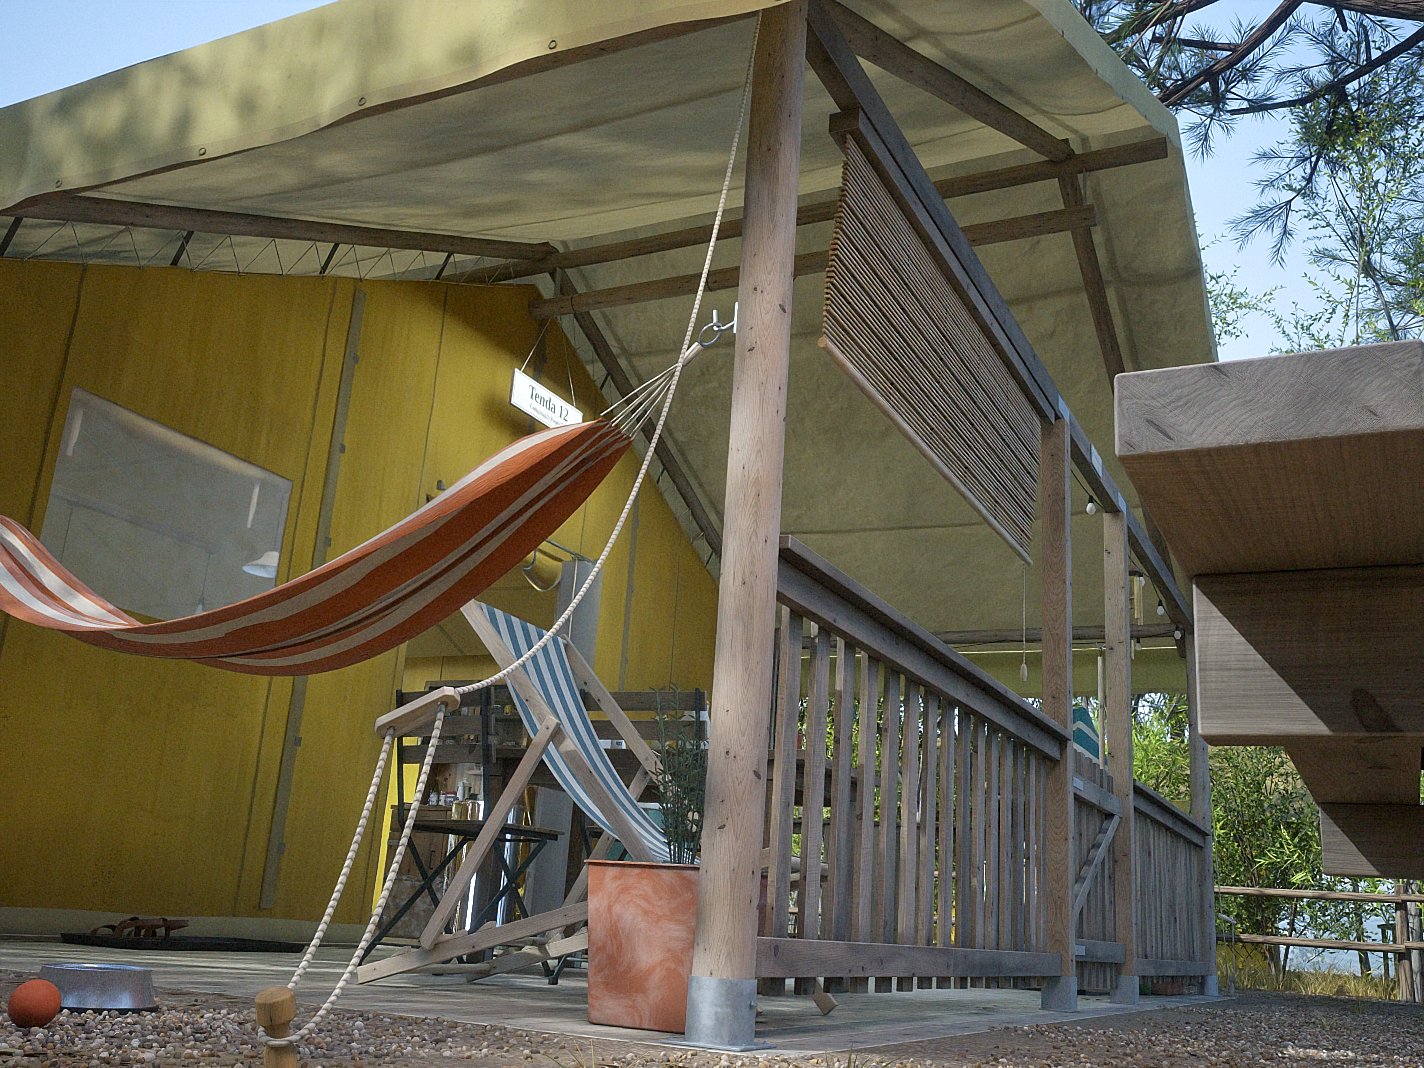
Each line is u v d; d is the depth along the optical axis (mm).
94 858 4584
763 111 2741
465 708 10021
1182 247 6304
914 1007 3988
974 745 3899
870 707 3109
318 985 3099
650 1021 2471
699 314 7391
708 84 4009
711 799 2358
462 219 5977
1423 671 677
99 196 4681
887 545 8508
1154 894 6485
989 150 6038
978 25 3677
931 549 8433
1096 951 4967
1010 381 4508
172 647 3077
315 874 5496
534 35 2657
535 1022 2480
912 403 3616
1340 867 1696
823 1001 3291
